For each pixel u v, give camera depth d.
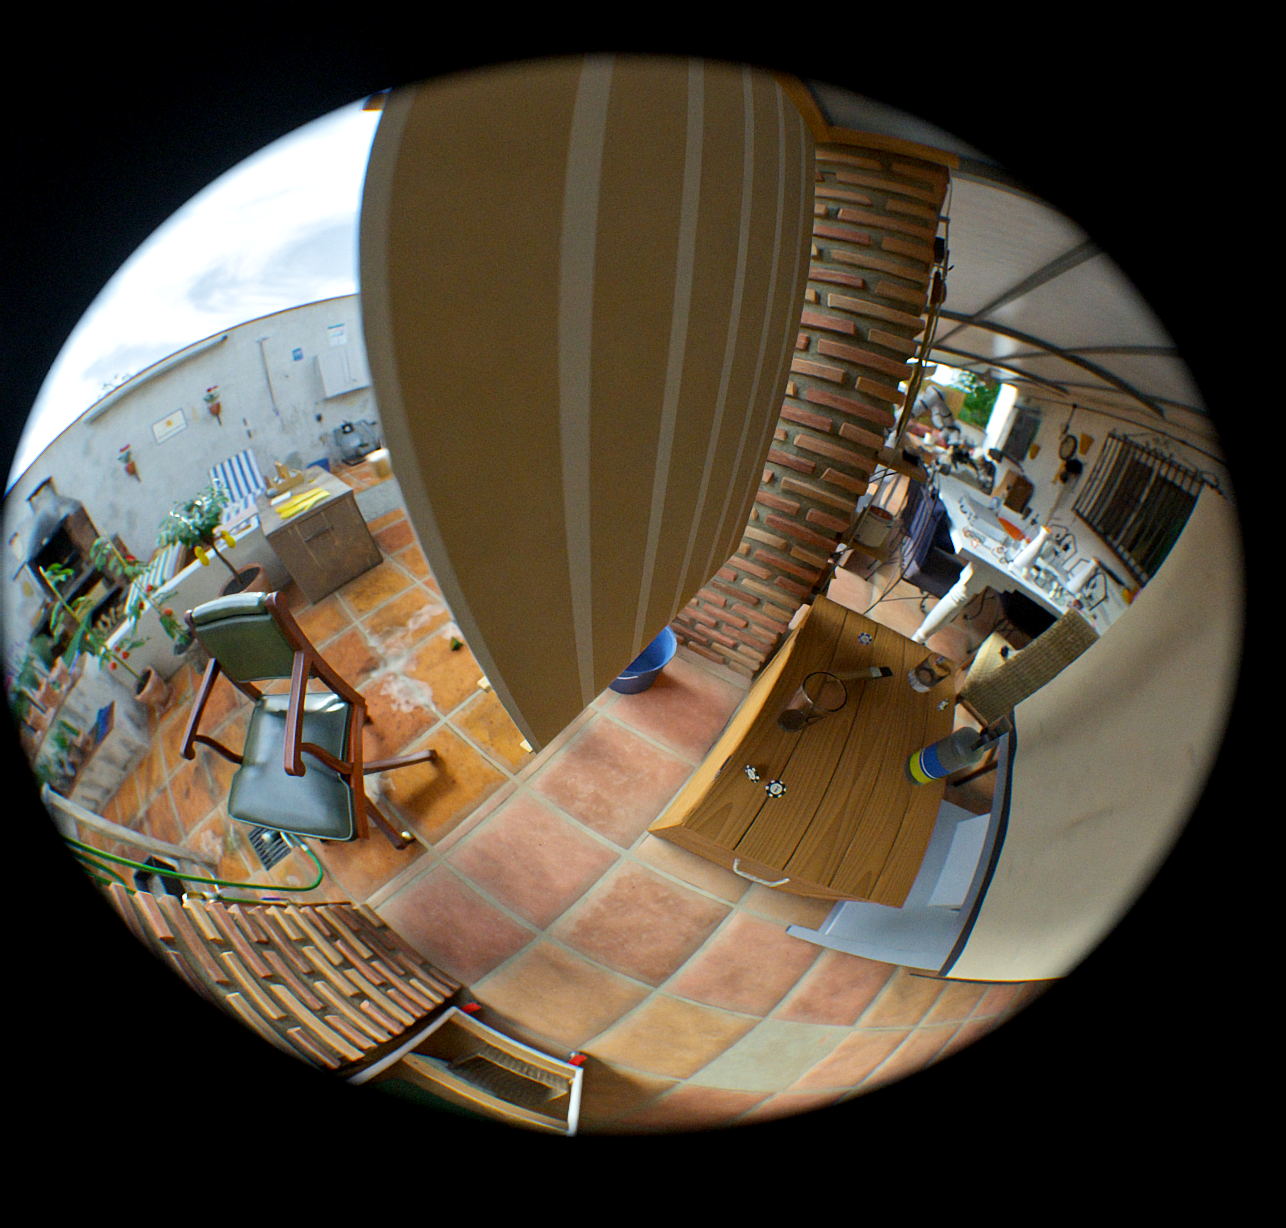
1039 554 0.777
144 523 1.319
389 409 0.118
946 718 0.597
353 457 3.197
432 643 1.433
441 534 0.183
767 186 0.142
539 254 0.109
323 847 0.671
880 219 0.197
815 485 0.768
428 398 0.130
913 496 1.548
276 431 2.395
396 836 0.736
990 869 0.220
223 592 1.179
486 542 0.216
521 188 0.065
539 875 0.769
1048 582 0.833
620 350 0.204
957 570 1.329
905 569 1.334
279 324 1.567
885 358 0.454
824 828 0.449
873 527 0.849
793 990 0.372
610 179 0.081
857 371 0.521
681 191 0.112
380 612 1.549
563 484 0.246
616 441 0.266
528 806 0.952
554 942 0.584
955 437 1.278
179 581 0.957
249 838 0.561
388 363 0.103
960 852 0.492
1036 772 0.281
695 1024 0.306
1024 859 0.162
